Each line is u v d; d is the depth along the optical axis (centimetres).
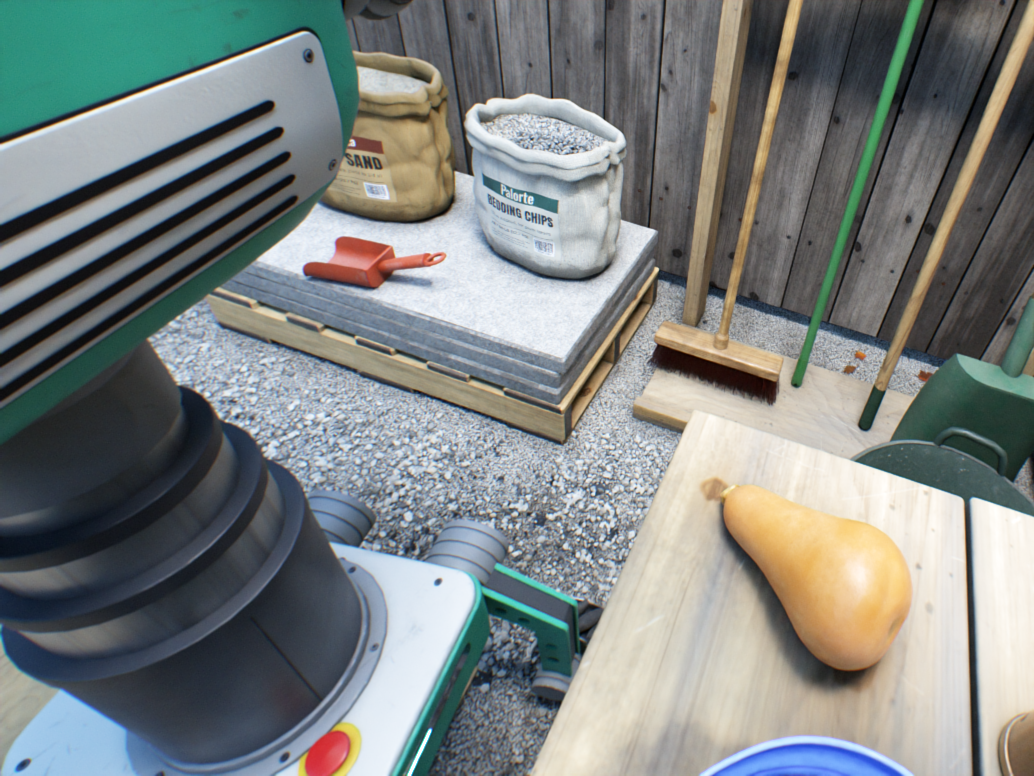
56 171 22.7
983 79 118.6
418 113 120.6
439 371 121.0
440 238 133.4
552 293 125.9
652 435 130.7
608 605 31.6
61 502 31.9
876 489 40.0
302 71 33.1
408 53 147.9
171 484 36.0
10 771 48.6
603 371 139.9
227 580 40.9
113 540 34.1
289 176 33.9
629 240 145.0
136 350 33.5
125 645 37.9
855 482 40.1
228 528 39.6
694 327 156.6
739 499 34.7
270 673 46.8
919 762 28.5
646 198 154.5
